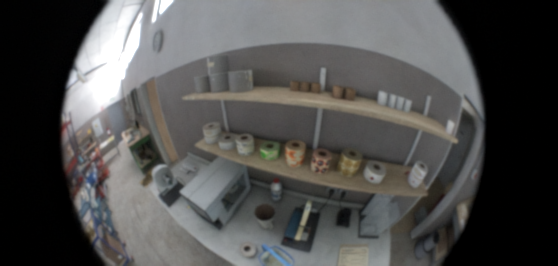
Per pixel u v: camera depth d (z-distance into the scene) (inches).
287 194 43.51
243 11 22.14
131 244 25.83
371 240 23.10
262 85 30.04
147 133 89.49
